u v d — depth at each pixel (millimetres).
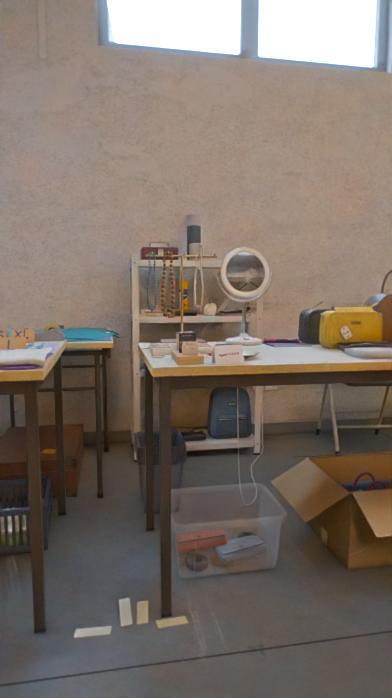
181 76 2850
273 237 3069
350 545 1661
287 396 3217
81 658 1268
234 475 2519
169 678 1204
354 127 3080
